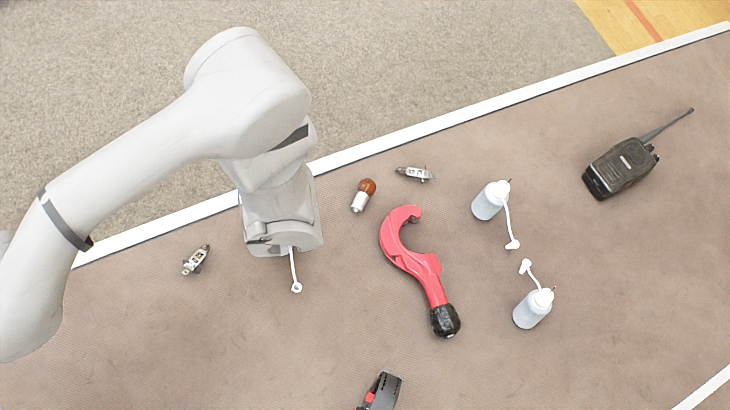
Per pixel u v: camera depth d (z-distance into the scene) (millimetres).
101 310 760
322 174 899
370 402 771
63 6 1880
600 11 2349
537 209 944
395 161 929
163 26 1919
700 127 1089
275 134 483
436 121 970
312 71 1955
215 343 774
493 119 995
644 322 904
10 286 417
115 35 1872
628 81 1094
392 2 2137
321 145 1855
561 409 826
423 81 2023
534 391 829
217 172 1757
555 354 856
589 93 1061
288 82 461
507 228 921
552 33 2233
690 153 1057
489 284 879
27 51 1791
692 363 892
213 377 757
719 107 1122
